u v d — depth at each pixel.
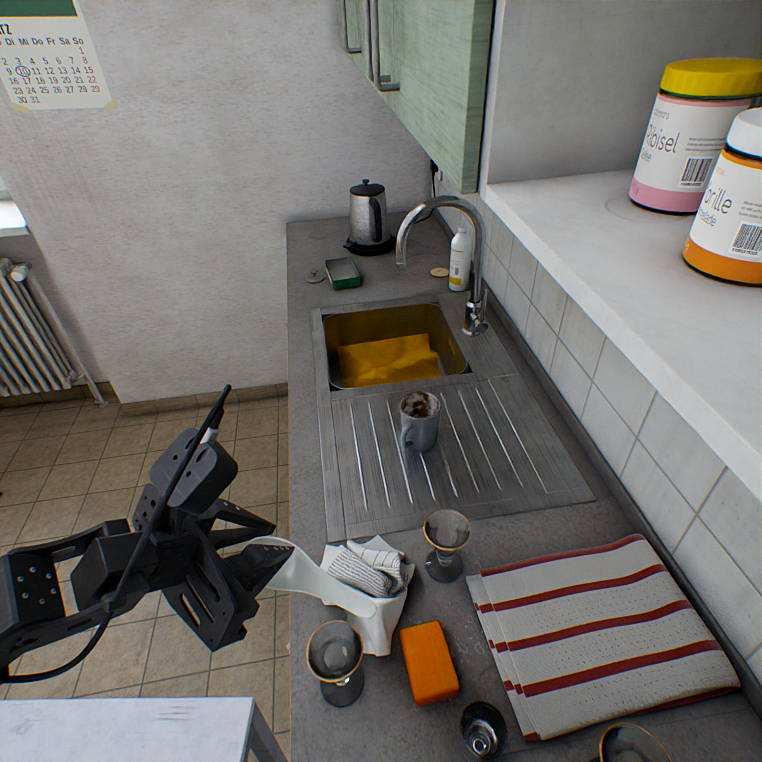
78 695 1.510
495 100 0.450
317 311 1.421
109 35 1.542
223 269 2.064
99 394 2.490
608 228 0.402
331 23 1.603
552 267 0.378
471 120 0.476
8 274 2.051
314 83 1.698
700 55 0.455
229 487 2.091
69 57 1.560
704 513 0.682
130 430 2.386
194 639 1.617
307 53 1.643
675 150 0.389
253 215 1.943
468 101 0.466
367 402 1.112
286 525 1.934
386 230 1.685
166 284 2.068
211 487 0.342
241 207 1.917
